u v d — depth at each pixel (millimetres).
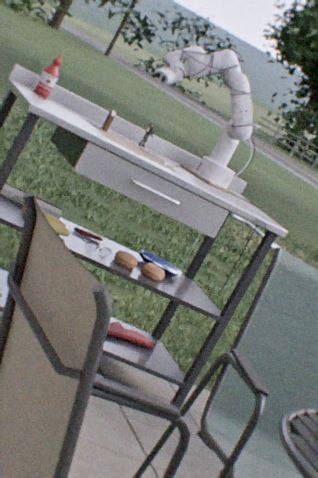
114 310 5799
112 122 4672
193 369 4490
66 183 8931
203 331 6436
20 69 4507
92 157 4111
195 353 5768
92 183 9825
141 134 4720
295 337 3299
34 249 1989
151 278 4464
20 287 2045
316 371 3318
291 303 3292
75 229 4584
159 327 4954
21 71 4510
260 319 3263
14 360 1982
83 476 3498
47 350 1715
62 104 4595
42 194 8029
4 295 4362
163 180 4210
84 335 1673
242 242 11451
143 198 4210
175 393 4537
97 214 8309
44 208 4566
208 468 4188
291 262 3294
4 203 4382
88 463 3622
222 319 4459
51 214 4581
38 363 1839
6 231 6143
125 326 4891
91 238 4630
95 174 4134
